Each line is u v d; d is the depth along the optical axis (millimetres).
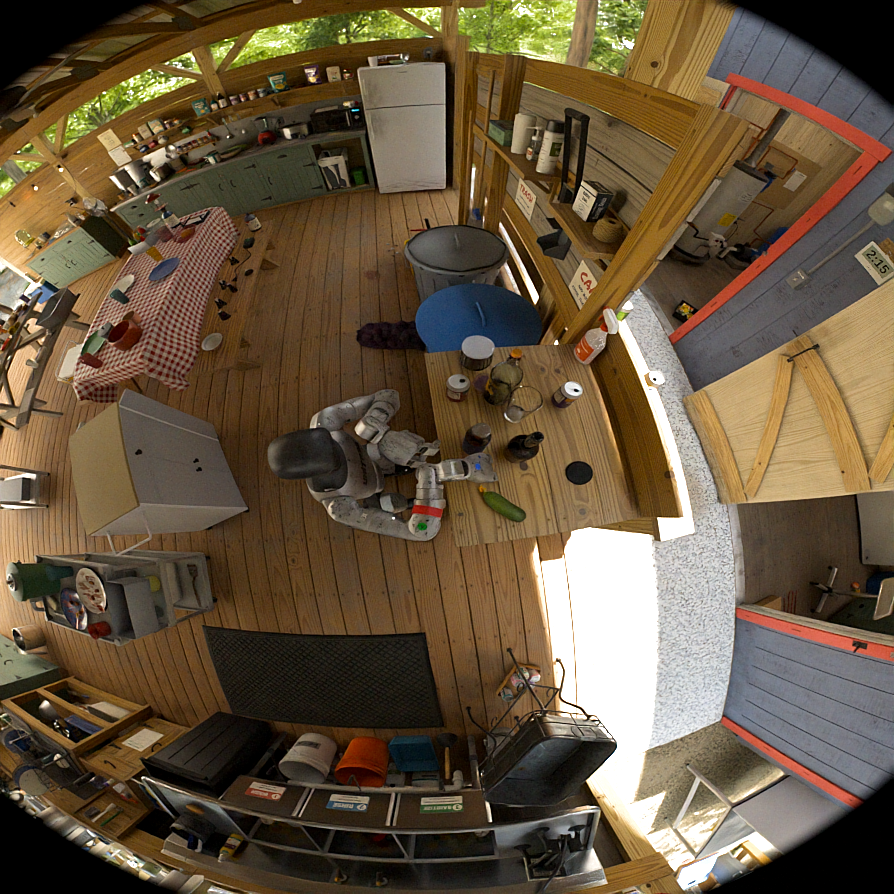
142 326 1343
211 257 1778
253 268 1819
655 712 1327
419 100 1471
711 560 1648
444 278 1514
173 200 2081
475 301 1350
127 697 1294
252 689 1433
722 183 1367
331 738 1334
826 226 587
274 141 1897
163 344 1400
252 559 1709
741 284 1266
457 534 890
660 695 1375
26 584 666
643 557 1684
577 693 1430
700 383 1903
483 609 1627
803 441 1065
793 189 1291
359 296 2228
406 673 1504
